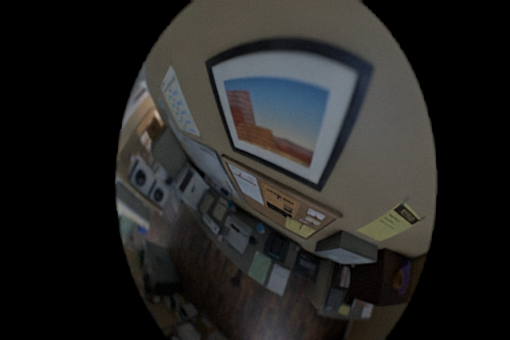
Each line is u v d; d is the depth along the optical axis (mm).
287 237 1289
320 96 143
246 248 1188
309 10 58
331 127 170
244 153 377
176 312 663
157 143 749
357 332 629
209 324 928
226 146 449
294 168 310
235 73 172
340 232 454
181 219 2030
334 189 296
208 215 1304
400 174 121
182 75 216
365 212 276
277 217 779
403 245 220
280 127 233
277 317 1236
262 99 200
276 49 112
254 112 235
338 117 150
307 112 177
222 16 79
